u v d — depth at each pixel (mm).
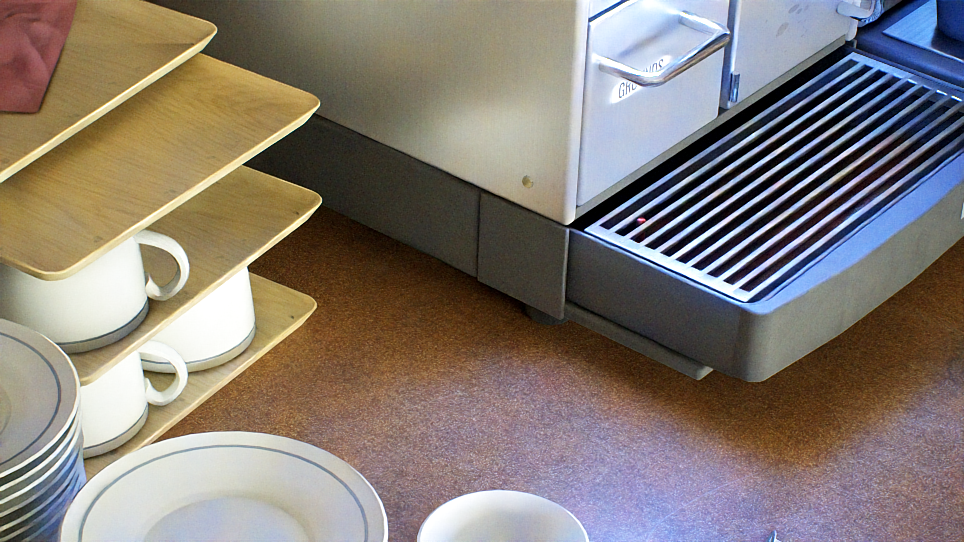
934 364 1455
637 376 1434
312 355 1441
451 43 1401
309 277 1513
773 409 1410
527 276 1443
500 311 1488
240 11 1512
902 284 1456
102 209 1286
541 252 1426
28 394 1191
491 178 1427
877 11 1560
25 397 1190
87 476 1329
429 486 1338
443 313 1484
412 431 1380
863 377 1441
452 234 1471
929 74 1599
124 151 1338
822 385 1433
